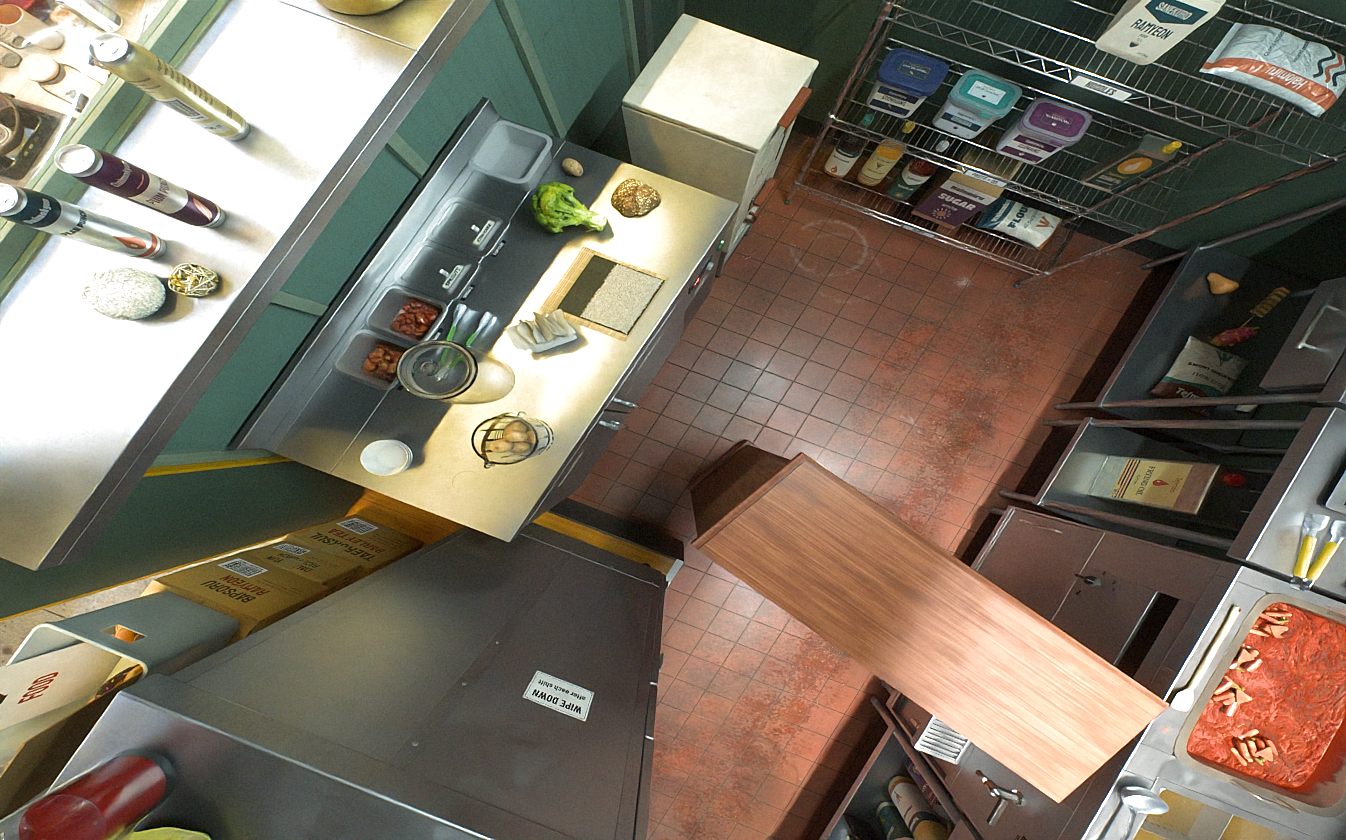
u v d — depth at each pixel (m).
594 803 0.573
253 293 0.597
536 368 1.027
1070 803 1.044
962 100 1.249
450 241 1.044
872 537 0.975
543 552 1.297
